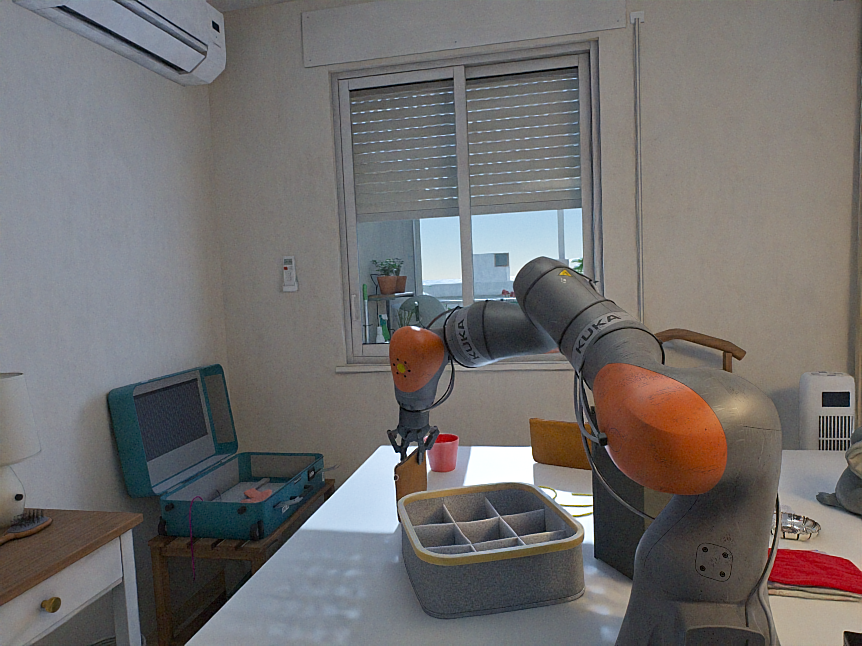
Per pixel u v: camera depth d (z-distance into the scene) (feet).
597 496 4.001
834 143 7.123
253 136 8.641
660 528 2.823
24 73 5.715
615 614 3.389
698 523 2.702
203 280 8.480
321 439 8.820
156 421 7.248
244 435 9.077
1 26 5.491
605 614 3.394
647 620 2.717
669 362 7.719
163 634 6.559
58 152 6.079
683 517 2.781
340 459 8.784
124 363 6.911
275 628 3.400
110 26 6.273
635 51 7.441
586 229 7.991
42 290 5.847
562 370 8.009
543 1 7.629
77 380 6.237
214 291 8.741
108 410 6.649
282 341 8.817
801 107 7.163
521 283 3.716
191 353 8.161
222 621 3.496
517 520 4.186
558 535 3.873
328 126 8.396
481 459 6.372
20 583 3.824
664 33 7.405
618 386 2.750
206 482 7.480
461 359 4.271
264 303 8.825
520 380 8.137
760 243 7.380
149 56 7.131
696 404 2.516
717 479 2.526
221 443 8.358
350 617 3.478
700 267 7.546
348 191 8.528
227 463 7.955
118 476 6.771
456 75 8.078
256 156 8.657
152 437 7.136
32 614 3.975
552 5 7.611
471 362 4.262
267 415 8.969
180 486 6.980
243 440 9.088
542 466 6.050
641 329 3.159
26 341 5.657
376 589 3.781
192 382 8.041
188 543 6.399
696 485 2.528
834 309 7.272
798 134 7.194
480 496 4.500
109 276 6.719
